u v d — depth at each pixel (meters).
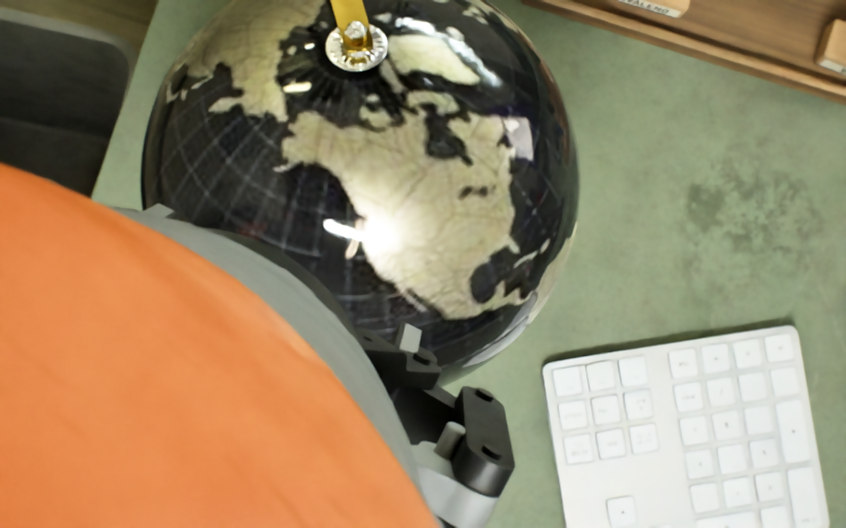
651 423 0.806
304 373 0.125
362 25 0.562
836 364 0.832
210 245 0.193
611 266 0.824
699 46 0.826
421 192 0.564
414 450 0.322
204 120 0.582
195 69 0.599
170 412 0.089
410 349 0.382
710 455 0.809
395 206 0.562
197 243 0.188
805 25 0.848
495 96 0.584
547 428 0.809
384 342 0.348
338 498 0.102
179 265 0.124
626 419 0.809
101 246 0.106
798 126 0.846
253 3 0.606
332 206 0.561
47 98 1.439
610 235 0.826
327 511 0.099
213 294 0.122
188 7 0.813
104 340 0.089
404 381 0.355
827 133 0.847
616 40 0.839
